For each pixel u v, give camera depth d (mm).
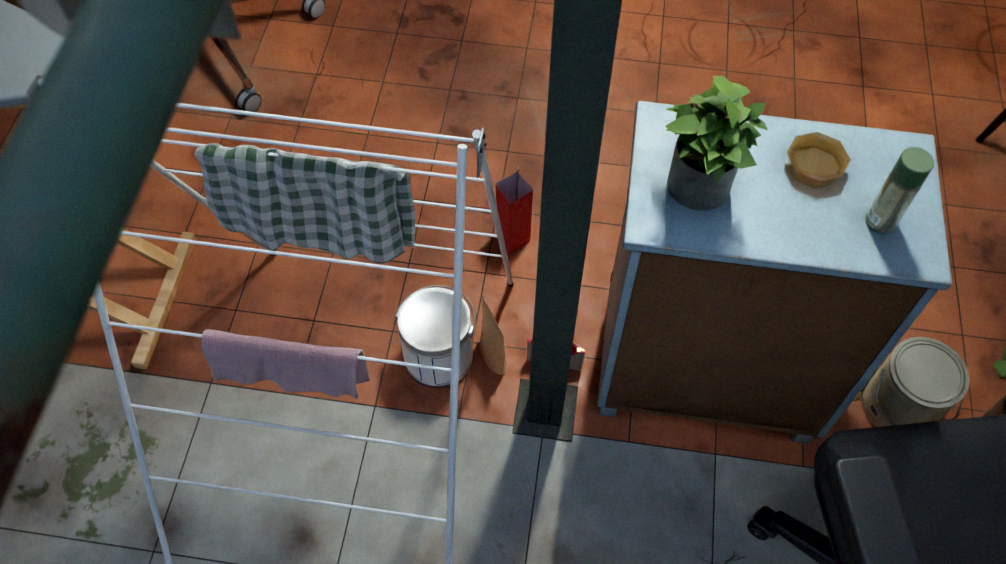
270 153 1501
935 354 2073
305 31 2832
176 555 2005
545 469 2117
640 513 2067
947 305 2357
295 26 2843
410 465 2118
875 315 1630
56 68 225
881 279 1535
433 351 2055
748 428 2176
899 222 1582
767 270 1562
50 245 201
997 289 2384
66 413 2173
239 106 2622
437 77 2741
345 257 1679
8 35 1651
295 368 1545
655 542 2034
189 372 2232
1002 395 2228
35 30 1658
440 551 2017
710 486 2101
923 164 1437
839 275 1542
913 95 2728
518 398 2201
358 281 2371
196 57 251
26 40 1645
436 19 2867
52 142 211
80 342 2270
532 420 2155
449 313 2107
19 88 1586
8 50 1632
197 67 2749
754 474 2118
